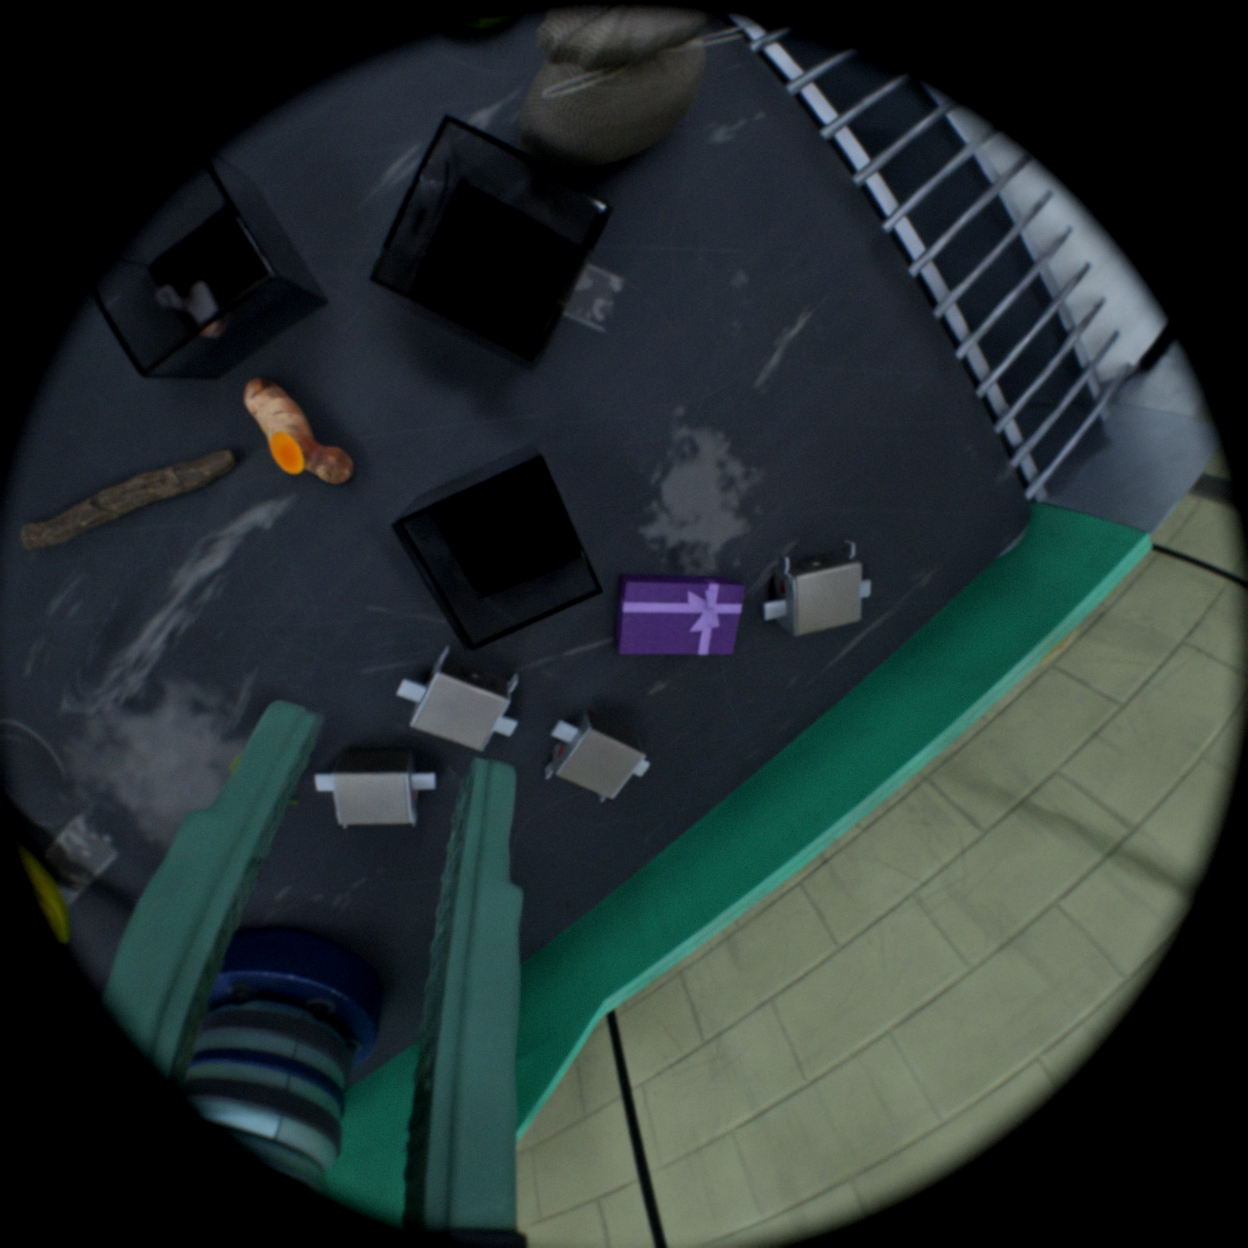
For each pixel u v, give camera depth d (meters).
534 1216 1.159
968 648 0.405
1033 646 0.366
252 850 0.095
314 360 0.286
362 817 0.373
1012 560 0.425
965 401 0.367
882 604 0.418
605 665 0.394
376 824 0.412
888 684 0.440
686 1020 1.306
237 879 0.089
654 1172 1.080
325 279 0.271
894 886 1.178
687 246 0.297
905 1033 0.963
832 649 0.426
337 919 0.444
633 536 0.360
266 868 0.411
